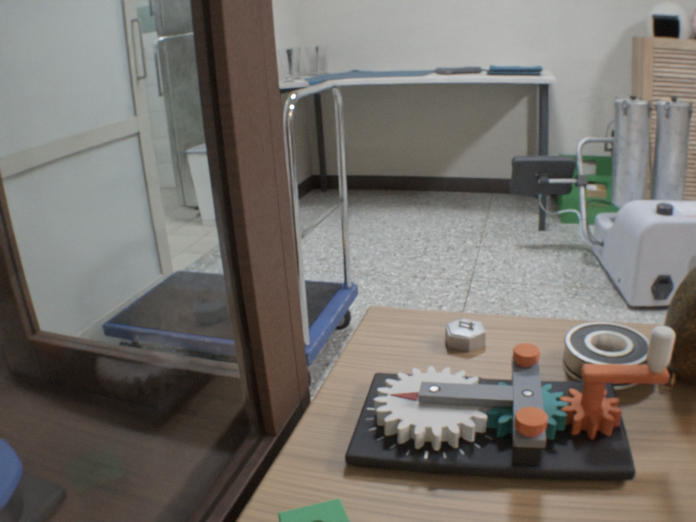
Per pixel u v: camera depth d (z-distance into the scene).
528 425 0.255
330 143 3.744
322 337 1.651
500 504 0.254
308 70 3.604
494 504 0.254
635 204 1.990
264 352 0.313
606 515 0.236
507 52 3.174
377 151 3.663
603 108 3.104
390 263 2.554
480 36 3.190
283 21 3.259
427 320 0.439
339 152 1.767
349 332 1.988
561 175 2.370
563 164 2.326
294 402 0.359
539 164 2.345
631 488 0.249
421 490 0.269
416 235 2.878
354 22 3.395
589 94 3.103
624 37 2.910
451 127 3.453
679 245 1.814
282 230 0.331
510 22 3.101
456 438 0.279
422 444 0.285
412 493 0.268
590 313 1.962
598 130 3.161
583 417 0.279
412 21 3.283
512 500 0.255
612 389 0.314
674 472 0.253
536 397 0.288
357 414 0.334
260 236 0.302
